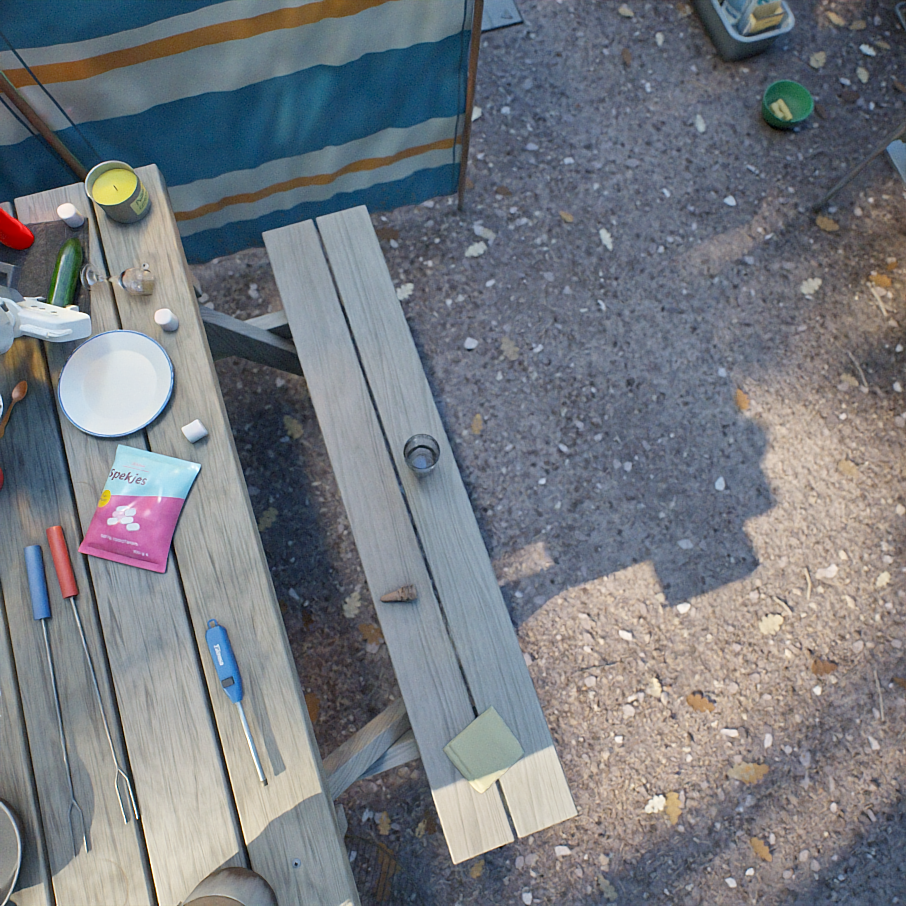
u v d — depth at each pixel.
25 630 0.882
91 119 1.192
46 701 0.861
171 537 0.912
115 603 0.895
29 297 0.998
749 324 1.853
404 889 1.433
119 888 0.810
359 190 1.678
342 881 0.822
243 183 1.499
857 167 1.762
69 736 0.851
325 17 1.148
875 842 1.527
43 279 1.007
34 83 1.083
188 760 0.850
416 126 1.504
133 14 1.016
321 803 0.844
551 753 1.136
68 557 0.899
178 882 0.815
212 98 1.239
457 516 1.235
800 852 1.516
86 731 0.854
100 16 1.001
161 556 0.898
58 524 0.919
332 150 1.489
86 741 0.851
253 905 0.752
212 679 0.876
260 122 1.333
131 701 0.865
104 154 1.280
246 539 0.925
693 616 1.643
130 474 0.905
